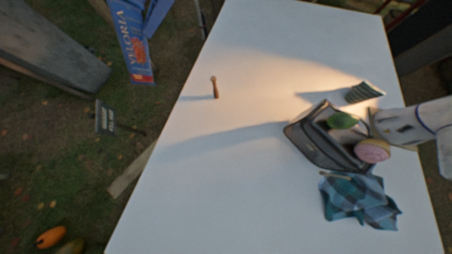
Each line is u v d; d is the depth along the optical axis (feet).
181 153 1.512
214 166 1.469
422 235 1.282
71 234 3.223
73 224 3.302
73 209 3.416
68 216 3.325
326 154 1.186
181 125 1.639
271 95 1.839
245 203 1.344
